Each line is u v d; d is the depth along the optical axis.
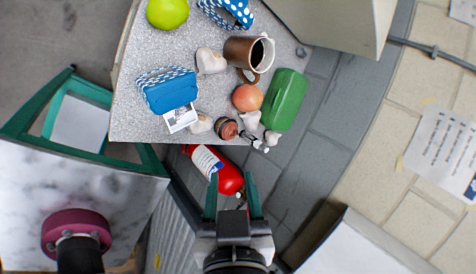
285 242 0.653
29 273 0.535
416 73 0.361
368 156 0.470
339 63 0.537
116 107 0.275
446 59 0.288
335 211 0.530
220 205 0.945
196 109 0.400
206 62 0.303
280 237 0.671
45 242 0.203
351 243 0.362
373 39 0.278
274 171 0.715
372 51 0.325
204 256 0.142
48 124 0.600
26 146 0.172
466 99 0.256
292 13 0.346
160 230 1.450
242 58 0.321
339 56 0.537
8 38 0.384
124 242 0.411
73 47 0.664
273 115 0.518
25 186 0.183
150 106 0.239
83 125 0.666
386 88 0.432
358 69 0.491
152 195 0.408
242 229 0.144
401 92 0.398
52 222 0.221
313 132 0.608
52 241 0.214
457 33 0.247
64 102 0.562
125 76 0.262
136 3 0.536
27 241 0.201
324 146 0.575
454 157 0.283
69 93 0.583
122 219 0.373
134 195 0.369
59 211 0.245
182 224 1.146
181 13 0.217
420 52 0.344
